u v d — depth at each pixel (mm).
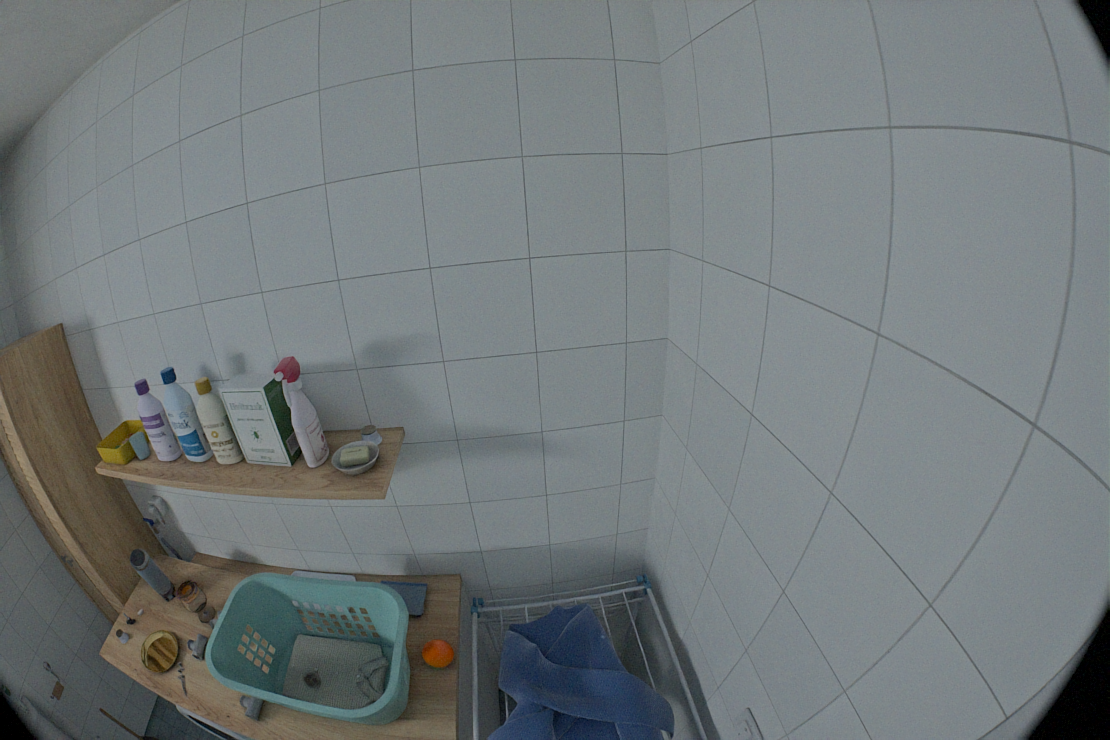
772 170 432
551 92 686
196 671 554
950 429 200
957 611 136
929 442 224
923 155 200
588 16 635
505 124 701
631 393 913
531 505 998
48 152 478
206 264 714
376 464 747
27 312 620
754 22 368
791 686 346
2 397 359
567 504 1009
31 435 468
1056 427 83
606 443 953
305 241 732
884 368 288
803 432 424
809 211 378
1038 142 74
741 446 581
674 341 839
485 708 956
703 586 698
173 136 600
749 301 538
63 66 325
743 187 507
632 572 1146
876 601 249
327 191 705
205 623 728
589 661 738
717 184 578
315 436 726
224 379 807
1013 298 132
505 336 840
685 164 674
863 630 253
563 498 1000
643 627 1113
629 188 762
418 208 738
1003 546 111
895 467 265
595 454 961
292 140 660
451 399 876
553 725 590
